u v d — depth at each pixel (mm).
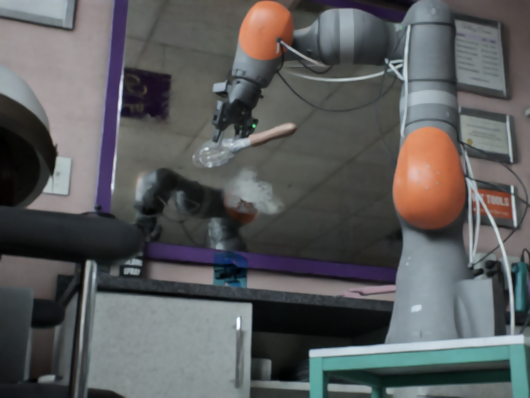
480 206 2930
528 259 2941
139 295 1947
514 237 2949
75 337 974
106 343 1883
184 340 1953
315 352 1709
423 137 1856
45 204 2357
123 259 1017
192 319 1977
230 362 1978
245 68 2003
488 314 1710
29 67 2472
